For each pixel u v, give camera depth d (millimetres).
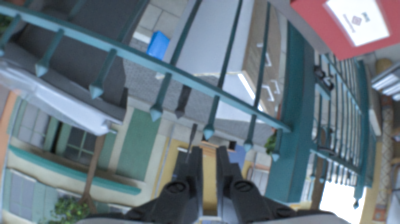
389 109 1303
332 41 258
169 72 297
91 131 875
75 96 604
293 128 448
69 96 570
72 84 574
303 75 467
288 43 500
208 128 325
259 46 693
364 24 188
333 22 219
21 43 352
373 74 1242
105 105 796
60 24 195
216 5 808
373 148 1341
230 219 79
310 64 496
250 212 60
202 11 845
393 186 234
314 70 502
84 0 222
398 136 989
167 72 298
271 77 958
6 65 308
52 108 609
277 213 63
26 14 161
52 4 422
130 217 62
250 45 631
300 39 507
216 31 736
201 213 90
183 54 790
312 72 497
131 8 852
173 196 71
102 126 855
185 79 310
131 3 837
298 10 228
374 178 1370
